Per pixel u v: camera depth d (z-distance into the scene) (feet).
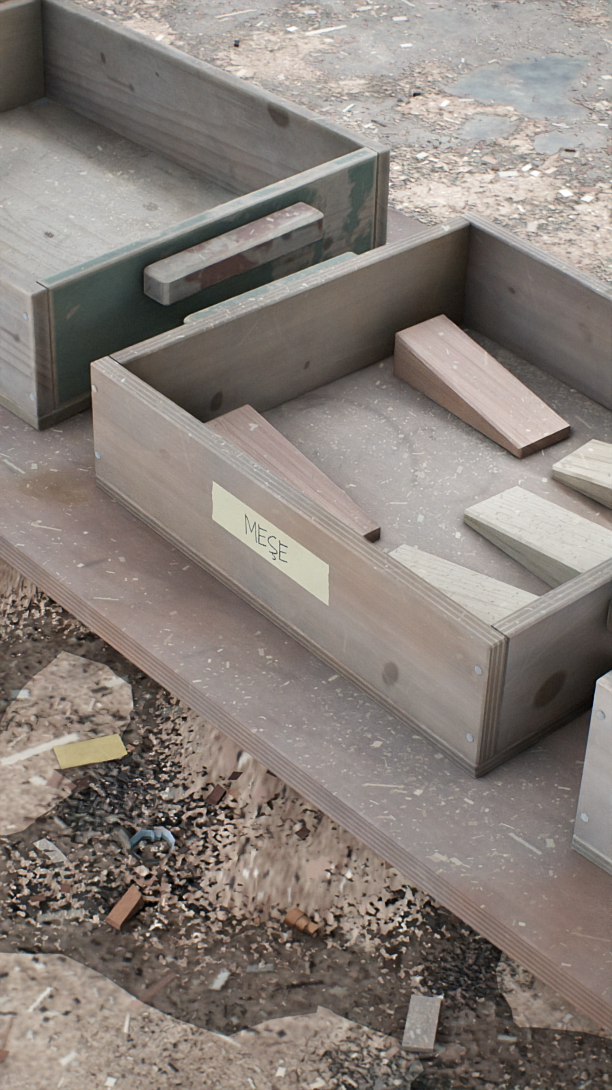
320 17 7.014
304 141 4.256
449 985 3.532
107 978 3.525
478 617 3.214
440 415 3.807
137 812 3.861
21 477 3.666
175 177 4.570
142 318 3.839
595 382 3.834
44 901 3.668
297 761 3.087
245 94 4.336
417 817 2.995
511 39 6.904
